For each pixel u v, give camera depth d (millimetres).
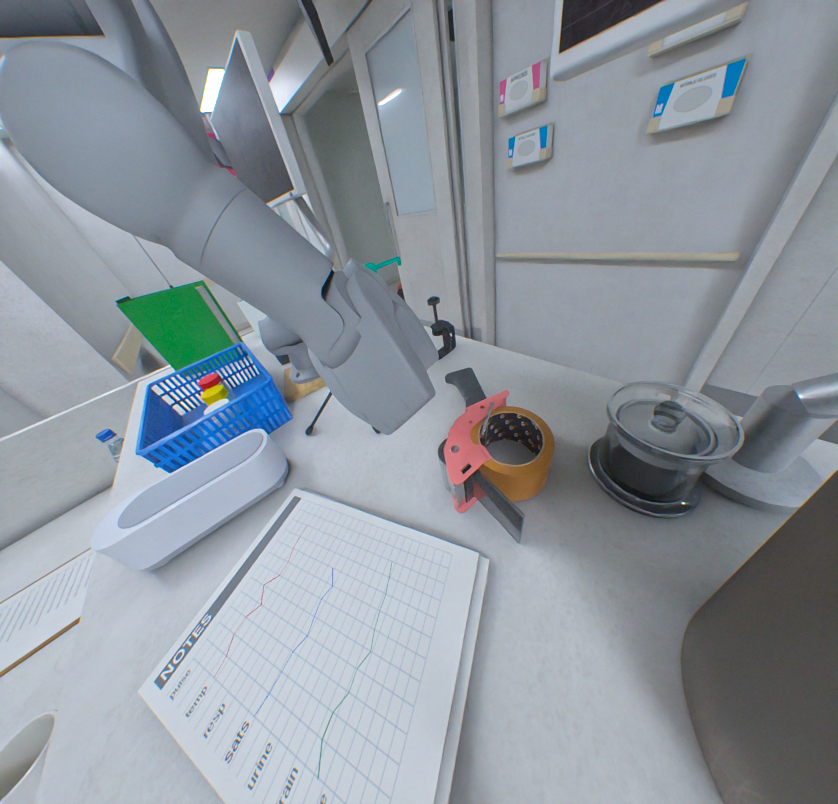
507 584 236
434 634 206
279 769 170
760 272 989
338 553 269
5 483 704
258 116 543
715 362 1214
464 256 2048
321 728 180
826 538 82
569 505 279
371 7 1554
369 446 404
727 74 875
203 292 691
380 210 4624
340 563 261
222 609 250
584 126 1240
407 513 307
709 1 140
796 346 1082
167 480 328
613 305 1527
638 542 242
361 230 4492
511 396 429
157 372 849
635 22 159
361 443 412
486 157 1550
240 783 168
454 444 294
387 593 233
